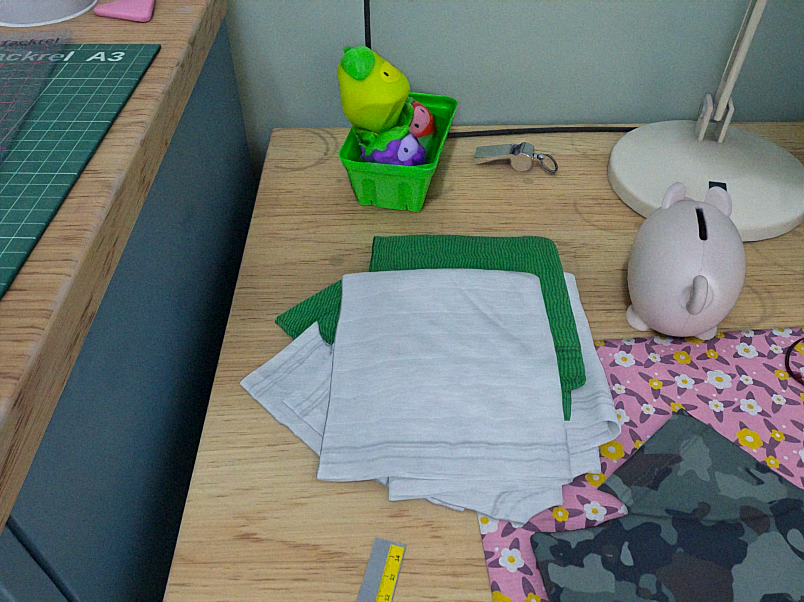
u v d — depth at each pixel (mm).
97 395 316
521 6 591
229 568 336
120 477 341
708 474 366
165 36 455
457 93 646
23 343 254
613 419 371
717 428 393
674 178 541
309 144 622
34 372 251
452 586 329
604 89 645
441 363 391
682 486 361
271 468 376
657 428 393
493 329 408
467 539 346
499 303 424
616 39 612
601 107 658
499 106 656
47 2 464
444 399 381
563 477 355
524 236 490
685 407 404
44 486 267
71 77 406
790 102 658
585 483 368
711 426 394
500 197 561
